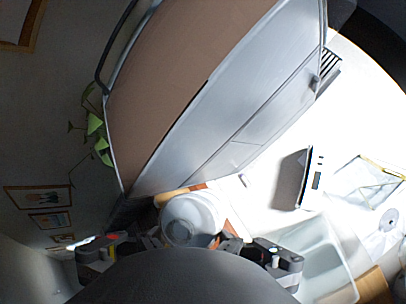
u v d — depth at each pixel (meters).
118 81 0.194
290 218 0.321
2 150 0.291
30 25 0.141
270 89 0.128
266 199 0.369
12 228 0.583
